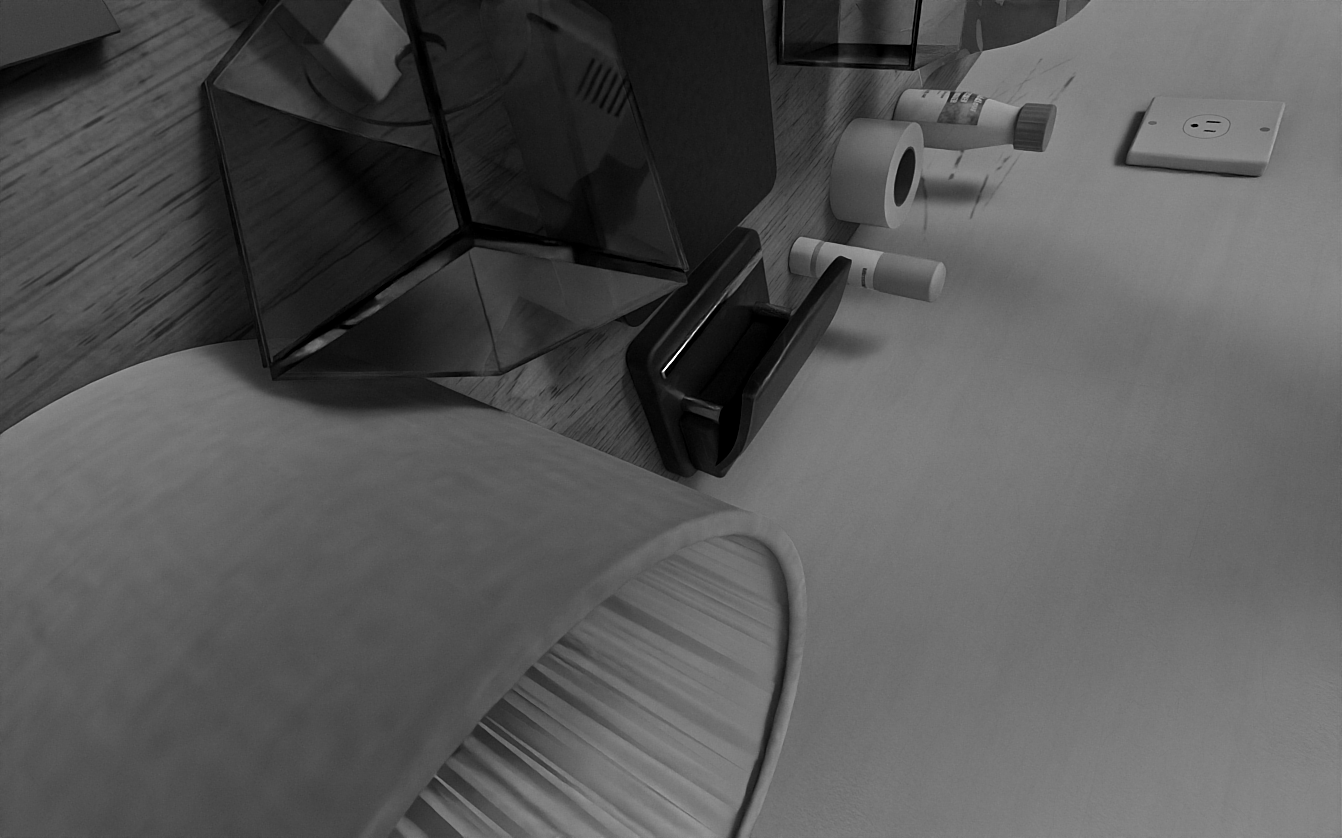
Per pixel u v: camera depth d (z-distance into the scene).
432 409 0.177
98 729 0.109
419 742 0.094
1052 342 0.455
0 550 0.141
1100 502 0.377
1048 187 0.555
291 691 0.104
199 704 0.106
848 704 0.342
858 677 0.349
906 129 0.483
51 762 0.108
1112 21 0.694
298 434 0.156
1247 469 0.370
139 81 0.171
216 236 0.195
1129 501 0.374
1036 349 0.454
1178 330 0.437
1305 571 0.332
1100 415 0.412
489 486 0.141
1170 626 0.330
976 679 0.335
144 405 0.170
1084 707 0.317
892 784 0.315
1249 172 0.508
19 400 0.170
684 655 0.260
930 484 0.409
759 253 0.409
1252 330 0.425
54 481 0.152
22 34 0.146
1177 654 0.322
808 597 0.382
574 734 0.283
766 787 0.241
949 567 0.374
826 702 0.345
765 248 0.454
